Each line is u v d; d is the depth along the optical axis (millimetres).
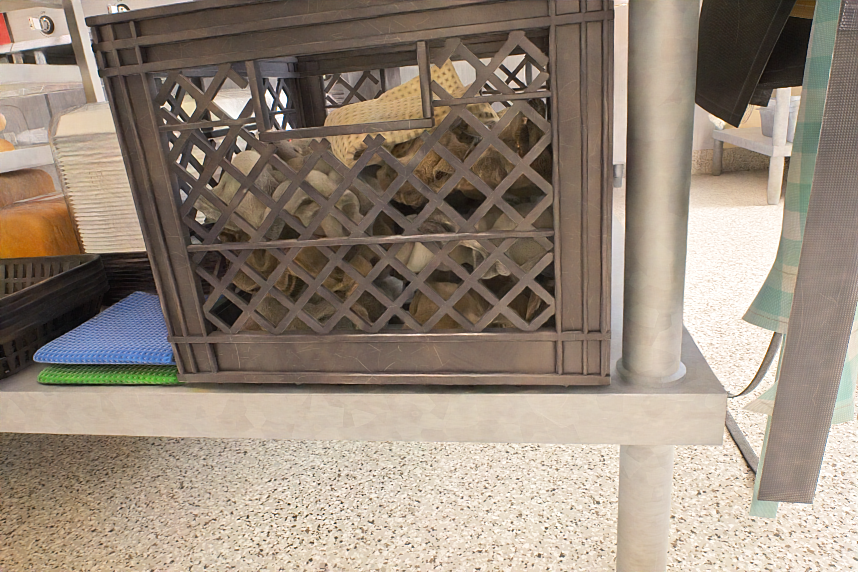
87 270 582
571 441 416
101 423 481
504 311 384
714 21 477
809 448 315
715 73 488
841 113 257
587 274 362
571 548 602
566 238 359
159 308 571
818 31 386
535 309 408
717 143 2480
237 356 435
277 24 342
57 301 543
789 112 1875
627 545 462
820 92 391
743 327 1065
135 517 708
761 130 2326
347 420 440
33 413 490
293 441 840
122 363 469
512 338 386
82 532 690
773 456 321
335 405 437
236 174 384
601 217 349
